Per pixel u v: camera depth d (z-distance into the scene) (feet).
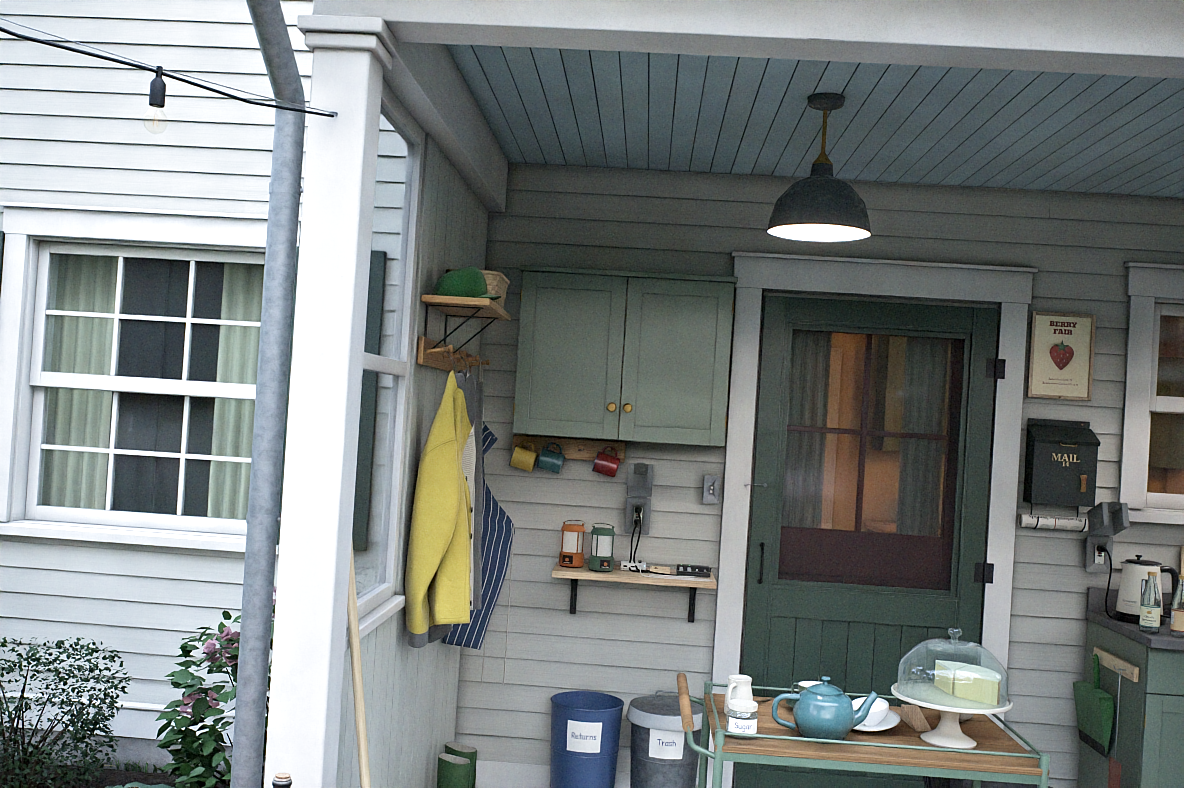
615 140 12.817
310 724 7.331
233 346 15.400
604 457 13.860
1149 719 12.058
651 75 10.313
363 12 7.395
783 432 13.992
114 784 13.394
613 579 13.198
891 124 11.424
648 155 13.627
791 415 14.767
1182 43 7.103
